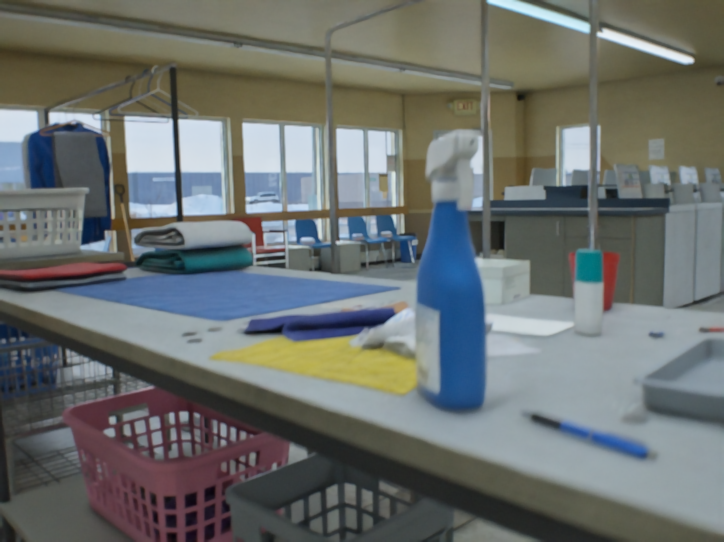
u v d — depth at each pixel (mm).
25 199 2584
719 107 8816
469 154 611
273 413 738
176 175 3070
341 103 9984
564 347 893
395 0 5573
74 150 3929
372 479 1431
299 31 6542
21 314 1393
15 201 2559
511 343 913
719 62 8514
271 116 9153
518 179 11028
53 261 2596
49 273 1605
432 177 678
